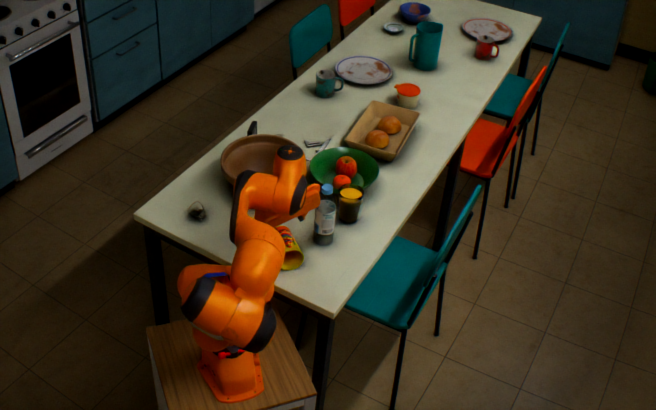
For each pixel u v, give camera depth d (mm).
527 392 2457
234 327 1480
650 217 3235
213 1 4530
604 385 2429
